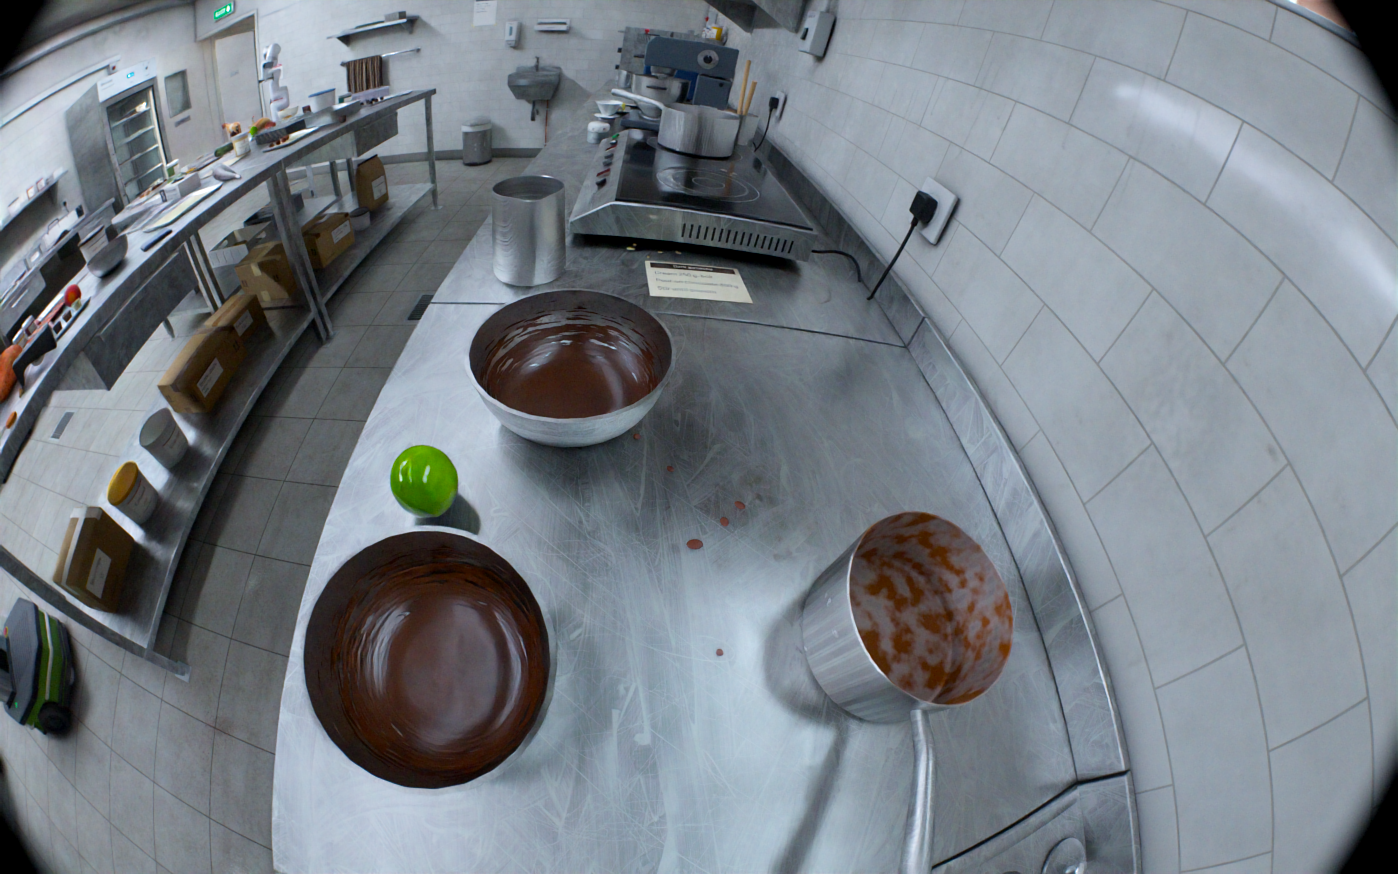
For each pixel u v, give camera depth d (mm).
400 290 1921
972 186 464
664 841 206
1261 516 135
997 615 277
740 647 303
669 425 429
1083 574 315
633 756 242
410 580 264
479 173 3138
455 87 2837
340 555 280
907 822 171
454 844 176
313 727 194
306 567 1012
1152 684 205
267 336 1307
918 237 597
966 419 489
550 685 208
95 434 897
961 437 497
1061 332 357
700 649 298
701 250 686
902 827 220
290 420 1314
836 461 438
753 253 715
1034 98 319
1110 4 154
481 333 371
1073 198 310
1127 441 279
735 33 1726
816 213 915
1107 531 294
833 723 273
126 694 462
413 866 157
